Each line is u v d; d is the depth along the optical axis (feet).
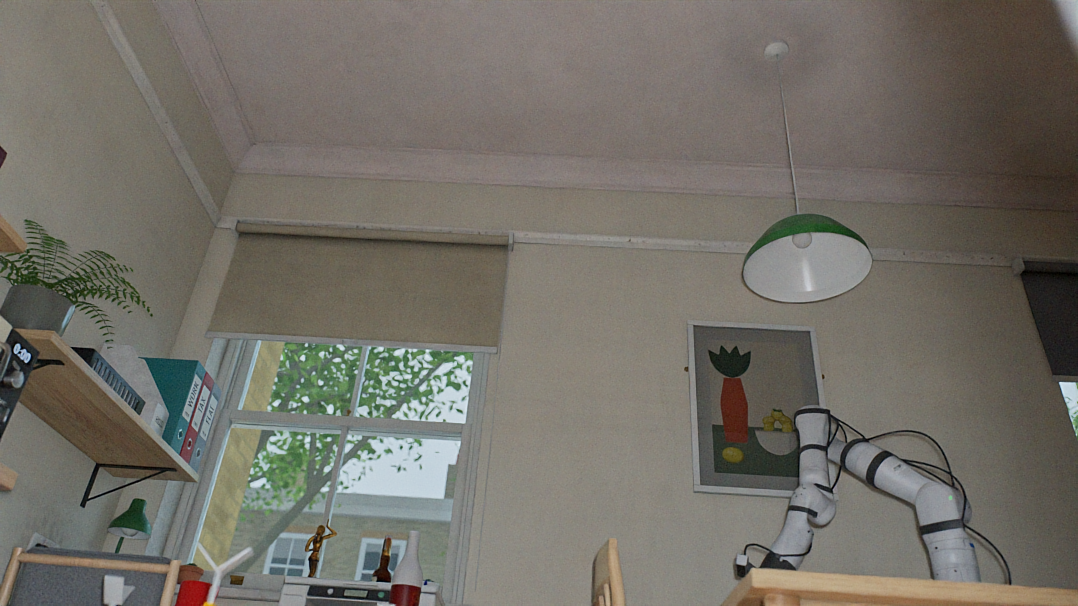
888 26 9.559
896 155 11.336
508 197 11.803
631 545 9.072
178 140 10.206
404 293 10.854
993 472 9.489
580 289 10.927
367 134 11.703
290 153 12.022
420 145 11.822
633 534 9.138
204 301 10.881
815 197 11.710
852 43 9.797
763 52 10.000
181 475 9.044
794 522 6.303
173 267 10.398
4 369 5.238
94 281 8.690
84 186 8.427
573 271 11.086
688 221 11.533
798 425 7.192
